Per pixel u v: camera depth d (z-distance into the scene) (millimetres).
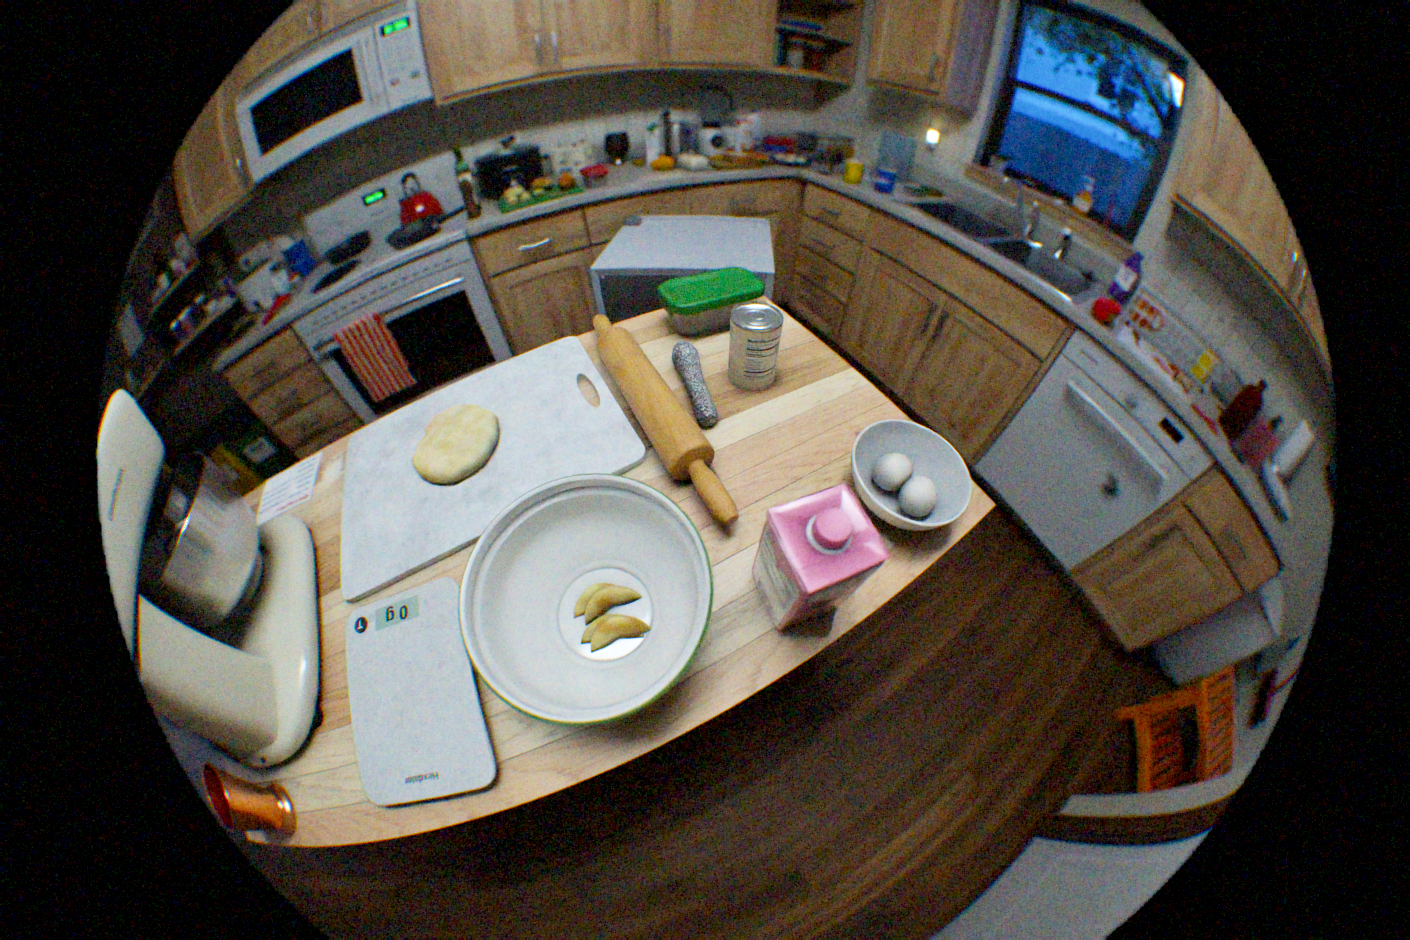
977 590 1229
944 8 723
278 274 883
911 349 1495
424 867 585
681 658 245
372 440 448
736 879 695
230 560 208
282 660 227
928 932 508
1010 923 362
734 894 665
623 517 346
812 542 249
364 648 271
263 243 872
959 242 1070
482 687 283
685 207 1474
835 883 671
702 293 569
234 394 1136
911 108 1362
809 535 252
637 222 1093
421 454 407
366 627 285
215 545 188
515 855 686
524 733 263
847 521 244
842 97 1639
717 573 365
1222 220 376
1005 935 329
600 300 974
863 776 875
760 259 930
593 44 960
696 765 911
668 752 933
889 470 388
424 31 617
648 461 447
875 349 1686
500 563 294
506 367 540
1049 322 920
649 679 266
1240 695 476
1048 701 938
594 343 591
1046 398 1036
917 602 1215
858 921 579
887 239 1344
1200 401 610
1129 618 877
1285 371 380
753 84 1587
